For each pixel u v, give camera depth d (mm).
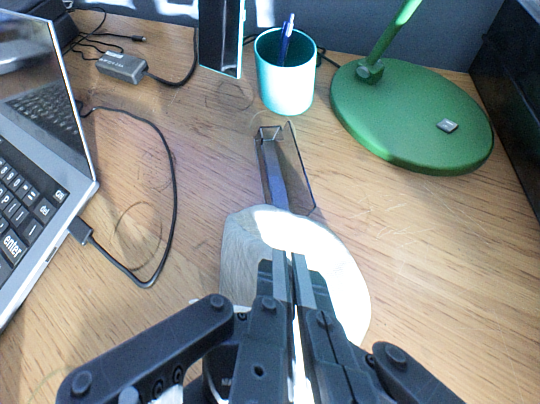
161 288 238
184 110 396
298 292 97
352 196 263
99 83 489
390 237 233
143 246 267
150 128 383
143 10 694
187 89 429
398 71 348
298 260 115
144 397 66
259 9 501
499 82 284
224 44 359
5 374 216
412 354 182
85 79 508
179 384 71
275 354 68
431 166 258
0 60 357
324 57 410
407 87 324
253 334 79
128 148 363
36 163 357
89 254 272
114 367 69
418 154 267
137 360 71
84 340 222
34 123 366
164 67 486
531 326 181
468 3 331
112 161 353
